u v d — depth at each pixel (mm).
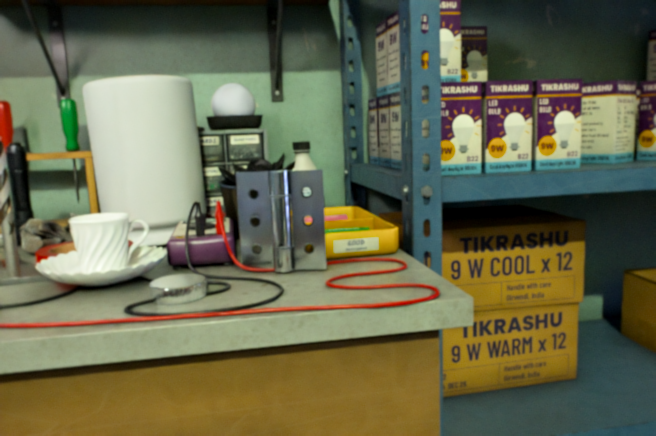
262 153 926
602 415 806
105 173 710
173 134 714
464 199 687
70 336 411
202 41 992
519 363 896
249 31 1003
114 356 419
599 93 797
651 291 1015
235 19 996
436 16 645
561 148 736
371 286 498
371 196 1087
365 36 1040
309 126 1047
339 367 473
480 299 867
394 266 579
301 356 466
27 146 968
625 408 824
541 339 898
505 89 710
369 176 885
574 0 1100
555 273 881
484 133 718
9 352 406
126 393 445
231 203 743
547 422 793
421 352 484
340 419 480
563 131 733
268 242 572
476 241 852
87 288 540
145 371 445
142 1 937
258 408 466
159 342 423
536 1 1087
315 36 1024
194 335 427
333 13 1024
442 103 699
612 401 846
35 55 949
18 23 937
